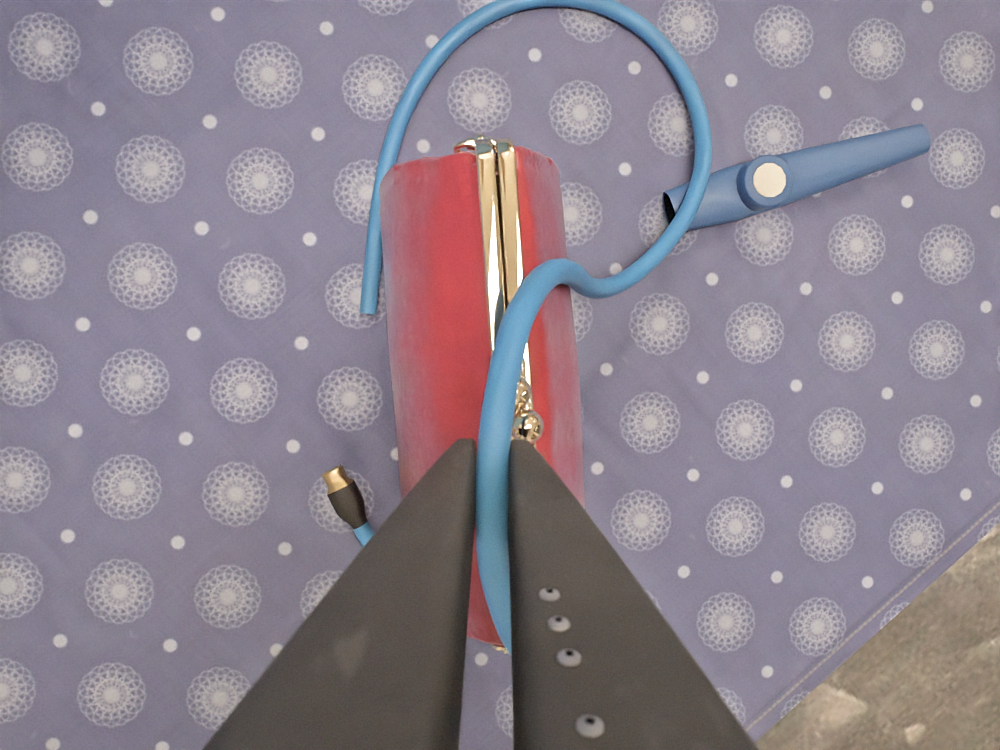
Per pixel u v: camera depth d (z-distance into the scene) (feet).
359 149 0.963
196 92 0.940
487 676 1.008
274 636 0.977
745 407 1.029
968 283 1.055
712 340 1.021
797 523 1.044
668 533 1.025
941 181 1.045
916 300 1.049
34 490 0.939
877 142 0.987
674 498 1.024
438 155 0.974
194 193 0.945
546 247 0.656
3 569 0.939
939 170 1.044
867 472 1.051
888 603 1.062
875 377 1.047
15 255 0.926
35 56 0.920
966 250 1.053
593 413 1.008
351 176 0.964
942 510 1.065
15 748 0.949
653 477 1.020
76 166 0.929
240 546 0.968
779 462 1.038
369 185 0.966
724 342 1.023
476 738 1.009
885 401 1.050
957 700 1.082
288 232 0.958
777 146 1.019
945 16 1.036
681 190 0.965
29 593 0.944
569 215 0.994
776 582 1.044
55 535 0.944
